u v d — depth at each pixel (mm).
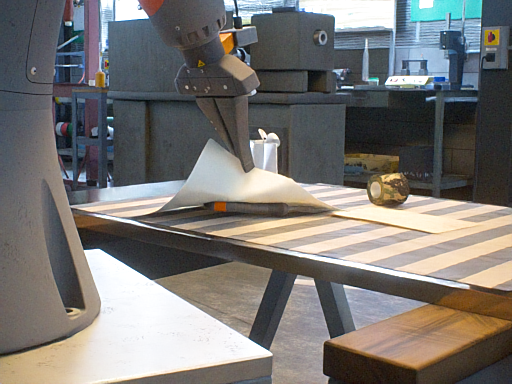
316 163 4264
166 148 4798
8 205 524
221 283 3376
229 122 1119
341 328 1664
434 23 6097
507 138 5380
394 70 6376
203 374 494
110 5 8838
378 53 6468
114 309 614
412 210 1264
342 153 4432
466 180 5625
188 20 1023
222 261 1472
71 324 548
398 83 5948
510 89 5338
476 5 5830
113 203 1307
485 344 694
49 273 541
